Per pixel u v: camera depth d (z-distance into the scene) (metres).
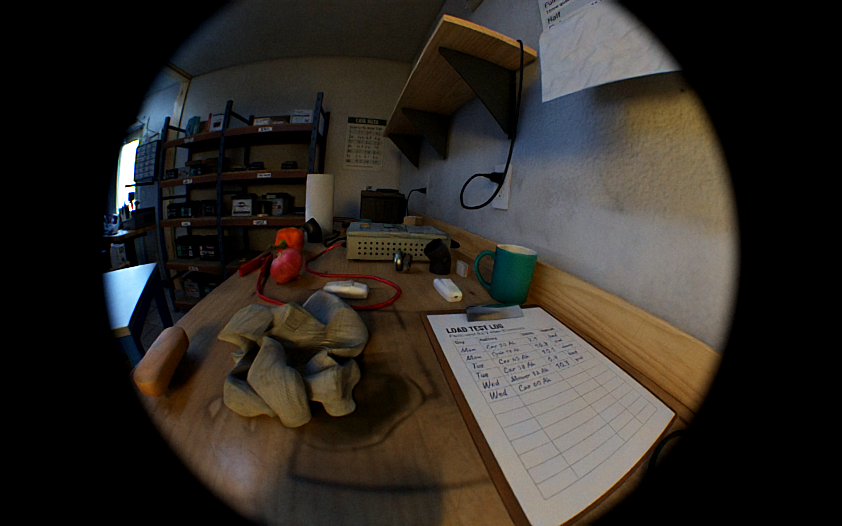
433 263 0.518
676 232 0.164
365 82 1.733
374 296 0.380
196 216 1.276
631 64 0.102
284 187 1.808
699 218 0.127
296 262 0.372
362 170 1.964
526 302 0.402
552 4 0.248
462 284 0.473
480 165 0.665
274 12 0.753
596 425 0.125
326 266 0.499
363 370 0.208
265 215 1.435
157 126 1.078
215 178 1.200
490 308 0.336
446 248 0.512
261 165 1.377
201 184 1.497
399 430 0.144
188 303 1.325
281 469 0.087
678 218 0.159
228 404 0.109
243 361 0.158
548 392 0.178
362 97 1.771
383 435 0.138
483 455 0.120
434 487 0.097
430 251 0.539
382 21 1.109
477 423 0.151
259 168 1.374
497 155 0.573
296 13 0.845
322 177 0.757
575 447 0.110
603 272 0.284
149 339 0.825
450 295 0.381
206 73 1.152
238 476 0.066
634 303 0.225
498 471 0.105
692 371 0.104
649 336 0.180
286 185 1.809
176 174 1.107
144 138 0.964
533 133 0.428
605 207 0.279
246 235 1.767
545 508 0.066
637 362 0.189
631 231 0.235
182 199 1.469
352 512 0.071
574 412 0.147
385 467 0.110
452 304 0.378
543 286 0.393
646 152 0.193
